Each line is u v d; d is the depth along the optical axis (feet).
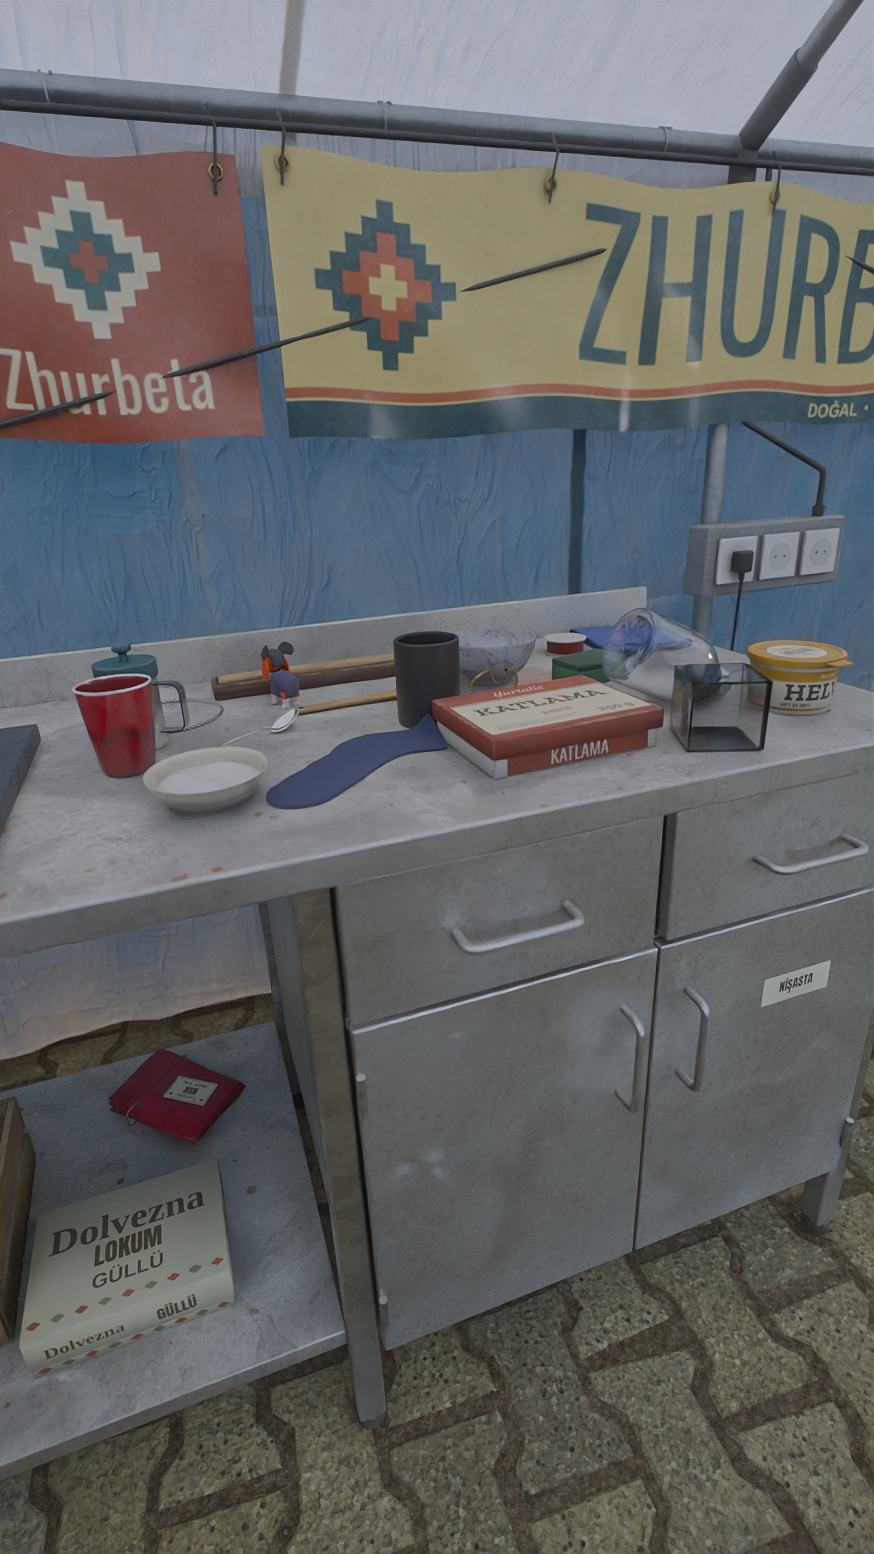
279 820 2.237
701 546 4.588
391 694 3.322
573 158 4.273
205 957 5.342
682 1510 2.833
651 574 5.534
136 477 4.188
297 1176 3.573
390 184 3.810
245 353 3.881
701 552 4.597
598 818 2.294
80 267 3.536
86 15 3.170
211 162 3.561
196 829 2.208
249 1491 2.959
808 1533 2.761
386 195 3.821
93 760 2.807
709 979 2.776
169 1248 3.046
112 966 5.202
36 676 3.533
